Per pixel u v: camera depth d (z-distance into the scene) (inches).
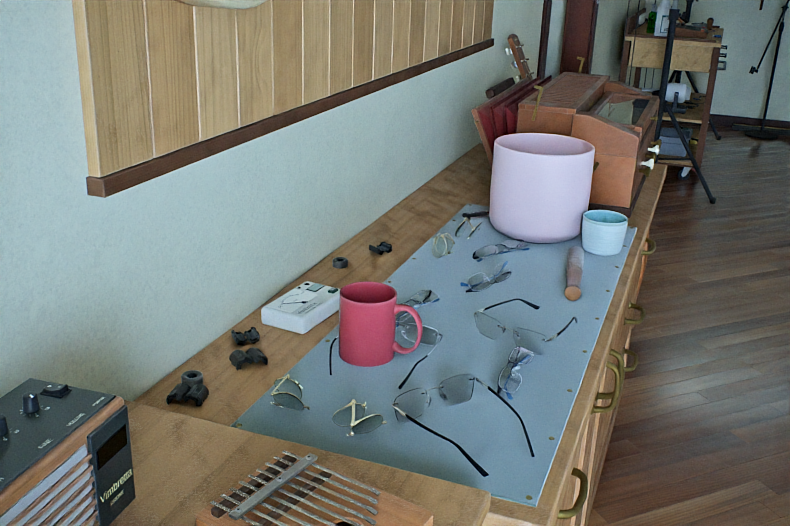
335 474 31.93
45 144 34.46
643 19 222.01
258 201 52.08
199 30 42.13
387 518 30.22
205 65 43.11
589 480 73.04
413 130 77.44
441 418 41.96
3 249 33.22
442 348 49.15
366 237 67.17
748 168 224.65
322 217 61.46
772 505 88.00
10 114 32.48
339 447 39.26
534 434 40.89
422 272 60.24
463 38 85.31
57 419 28.93
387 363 47.18
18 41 32.27
